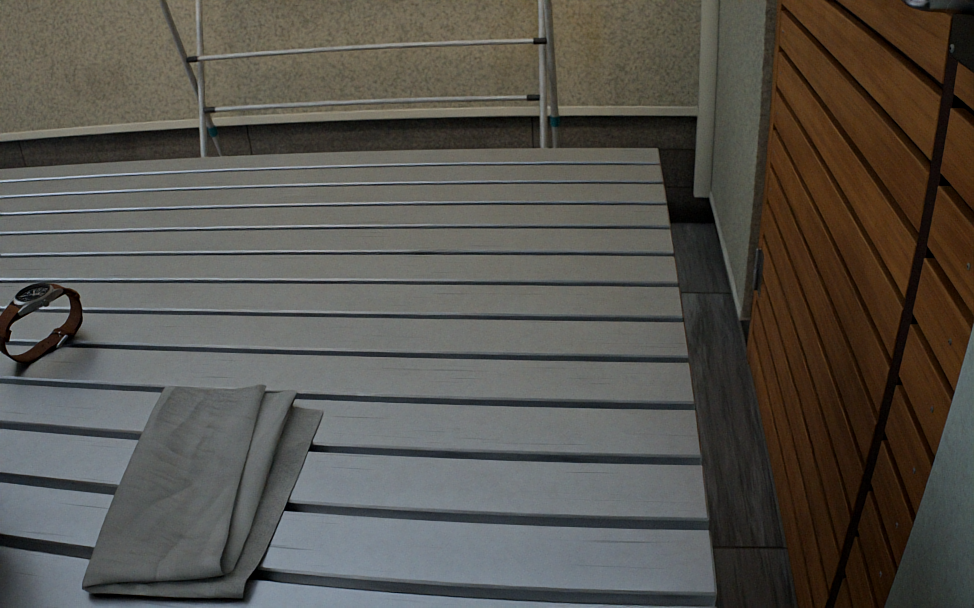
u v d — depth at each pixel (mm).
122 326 751
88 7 2406
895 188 886
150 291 807
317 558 496
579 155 1043
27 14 2439
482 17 2285
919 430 811
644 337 681
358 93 2451
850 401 1058
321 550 502
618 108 2363
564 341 684
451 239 859
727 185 2105
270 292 788
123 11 2401
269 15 2358
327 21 2348
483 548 496
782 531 1446
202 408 619
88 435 624
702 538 489
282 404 615
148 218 968
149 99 2545
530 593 469
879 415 938
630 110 2361
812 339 1280
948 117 727
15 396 662
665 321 709
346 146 2575
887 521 881
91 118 2605
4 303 809
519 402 624
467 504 530
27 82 2565
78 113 2601
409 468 563
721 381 1848
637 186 948
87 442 604
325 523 522
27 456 592
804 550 1269
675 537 492
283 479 557
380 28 2339
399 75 2406
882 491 907
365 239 873
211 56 2072
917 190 815
